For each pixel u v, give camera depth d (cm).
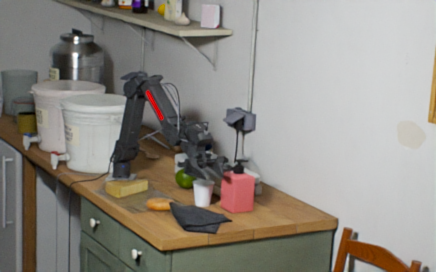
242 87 376.3
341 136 324.3
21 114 430.3
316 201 339.8
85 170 369.7
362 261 320.0
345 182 324.5
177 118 337.2
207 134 321.7
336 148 327.2
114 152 357.3
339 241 330.1
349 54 316.9
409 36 291.0
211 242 308.2
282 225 318.9
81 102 368.5
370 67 308.2
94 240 354.5
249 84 367.8
